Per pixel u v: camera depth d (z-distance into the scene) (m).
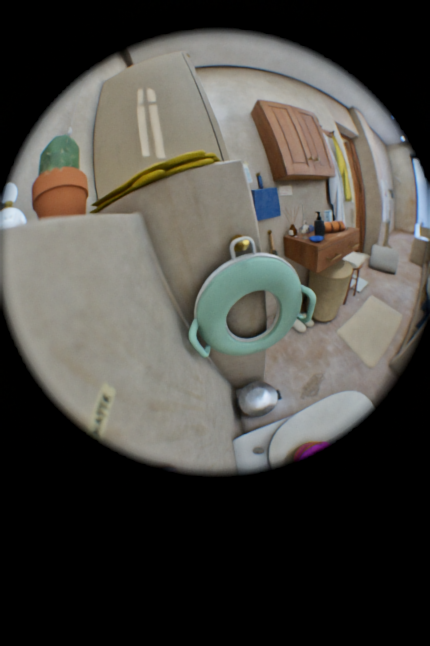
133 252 0.158
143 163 0.237
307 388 0.349
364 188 0.927
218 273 0.212
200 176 0.188
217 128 0.227
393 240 0.936
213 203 0.204
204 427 0.089
